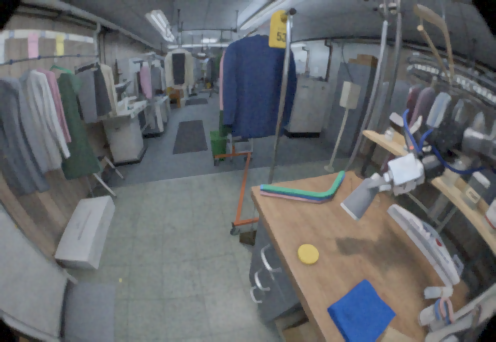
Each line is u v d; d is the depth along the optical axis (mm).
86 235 978
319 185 617
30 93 345
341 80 2635
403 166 222
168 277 1032
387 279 283
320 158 2747
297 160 2623
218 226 1499
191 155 2571
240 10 1977
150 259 1127
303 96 2901
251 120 1184
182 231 1411
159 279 1003
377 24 1268
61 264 754
